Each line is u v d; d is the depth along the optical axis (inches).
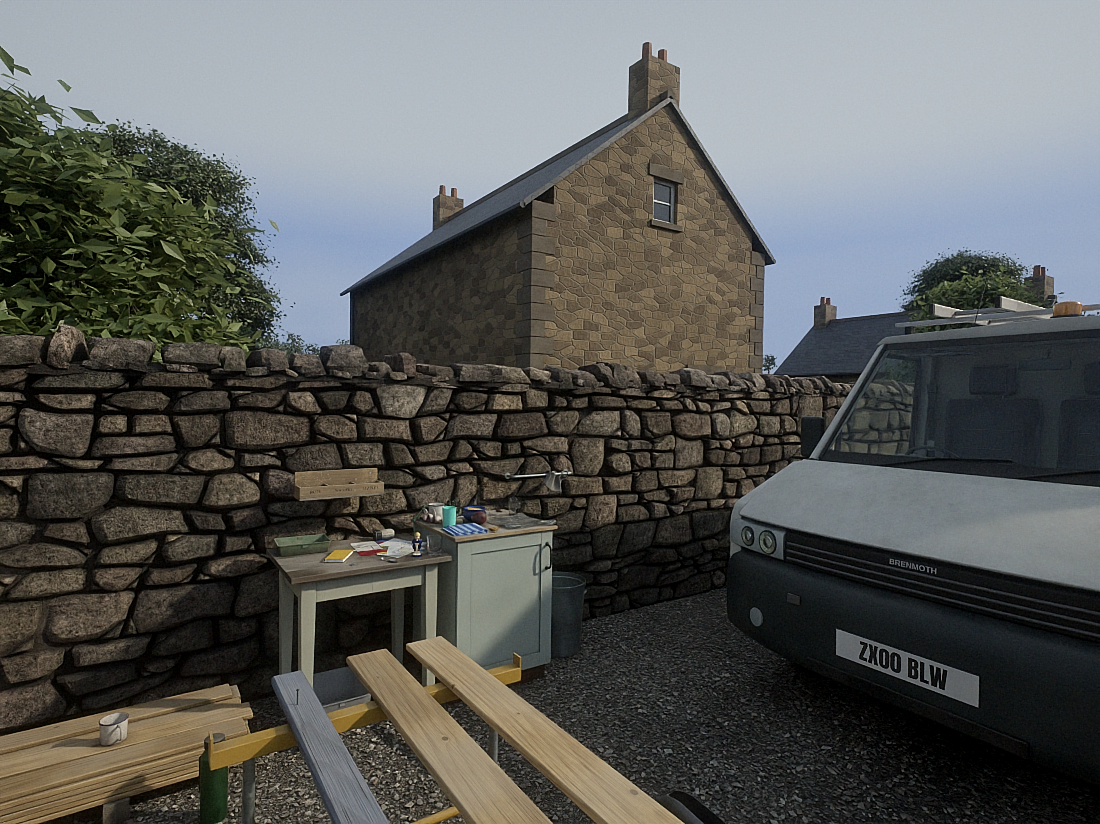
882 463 126.58
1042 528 88.83
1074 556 82.19
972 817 88.11
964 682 85.88
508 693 62.20
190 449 114.17
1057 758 78.37
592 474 166.18
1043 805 90.71
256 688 119.75
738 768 98.76
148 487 108.53
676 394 184.79
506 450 150.99
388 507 132.99
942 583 90.94
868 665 97.01
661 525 181.19
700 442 189.90
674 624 162.49
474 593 117.96
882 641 95.46
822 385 226.27
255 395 118.21
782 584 111.75
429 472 138.11
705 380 189.22
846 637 99.99
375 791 91.82
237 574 116.80
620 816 44.04
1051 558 83.23
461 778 48.18
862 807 89.64
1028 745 80.20
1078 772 77.04
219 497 114.83
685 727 110.92
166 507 111.38
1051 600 80.65
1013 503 96.37
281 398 121.66
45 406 102.89
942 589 90.66
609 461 169.34
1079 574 79.49
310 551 113.71
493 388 149.87
